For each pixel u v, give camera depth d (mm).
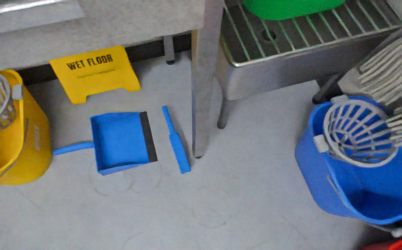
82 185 993
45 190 984
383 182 900
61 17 250
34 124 925
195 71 499
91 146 991
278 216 953
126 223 940
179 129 1090
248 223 943
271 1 641
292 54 680
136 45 1141
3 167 761
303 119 1112
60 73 979
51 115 1111
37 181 998
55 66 950
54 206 961
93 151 1048
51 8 239
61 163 1027
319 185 882
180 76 1195
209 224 940
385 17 717
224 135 1080
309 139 854
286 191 990
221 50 722
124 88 1167
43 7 236
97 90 1093
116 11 301
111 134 1074
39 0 233
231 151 1052
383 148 875
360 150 969
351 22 868
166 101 1143
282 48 936
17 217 945
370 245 881
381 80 703
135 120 1100
